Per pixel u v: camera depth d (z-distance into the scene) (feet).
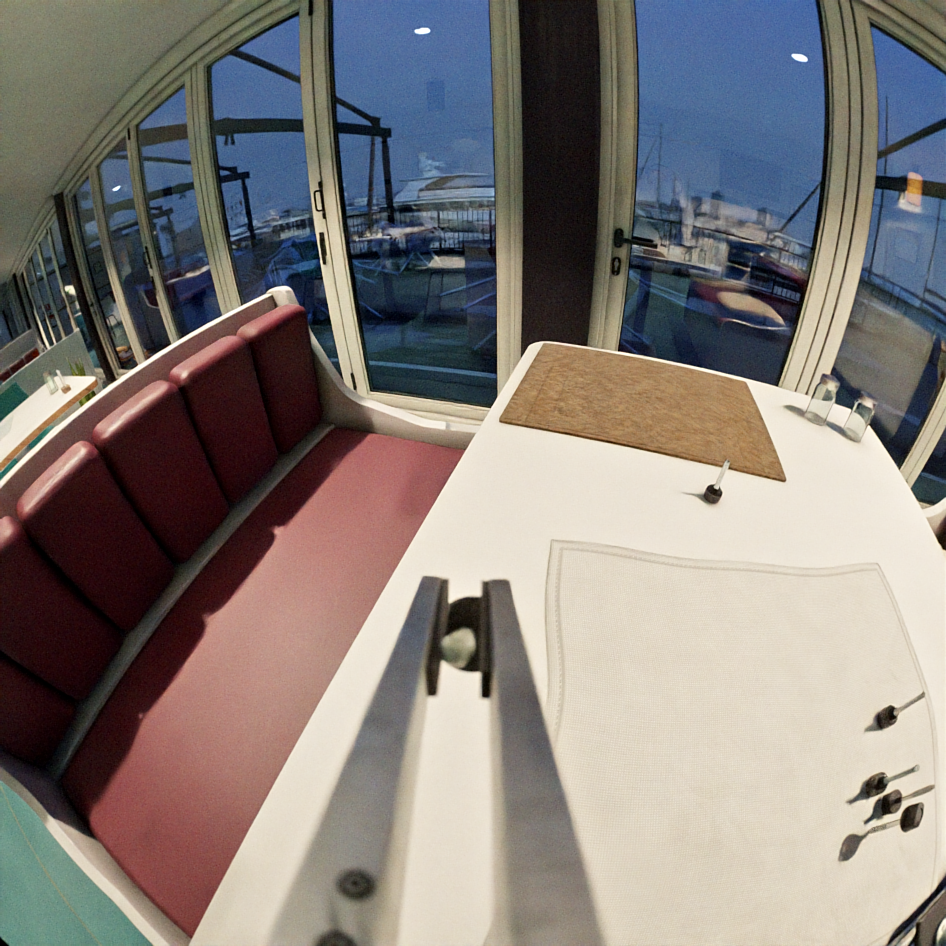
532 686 0.178
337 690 0.777
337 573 2.109
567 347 2.180
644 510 1.196
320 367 3.037
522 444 1.485
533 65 2.387
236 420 2.286
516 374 1.941
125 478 1.516
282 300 2.716
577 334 4.189
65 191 4.752
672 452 1.402
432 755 0.668
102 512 1.376
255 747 1.291
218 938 0.224
